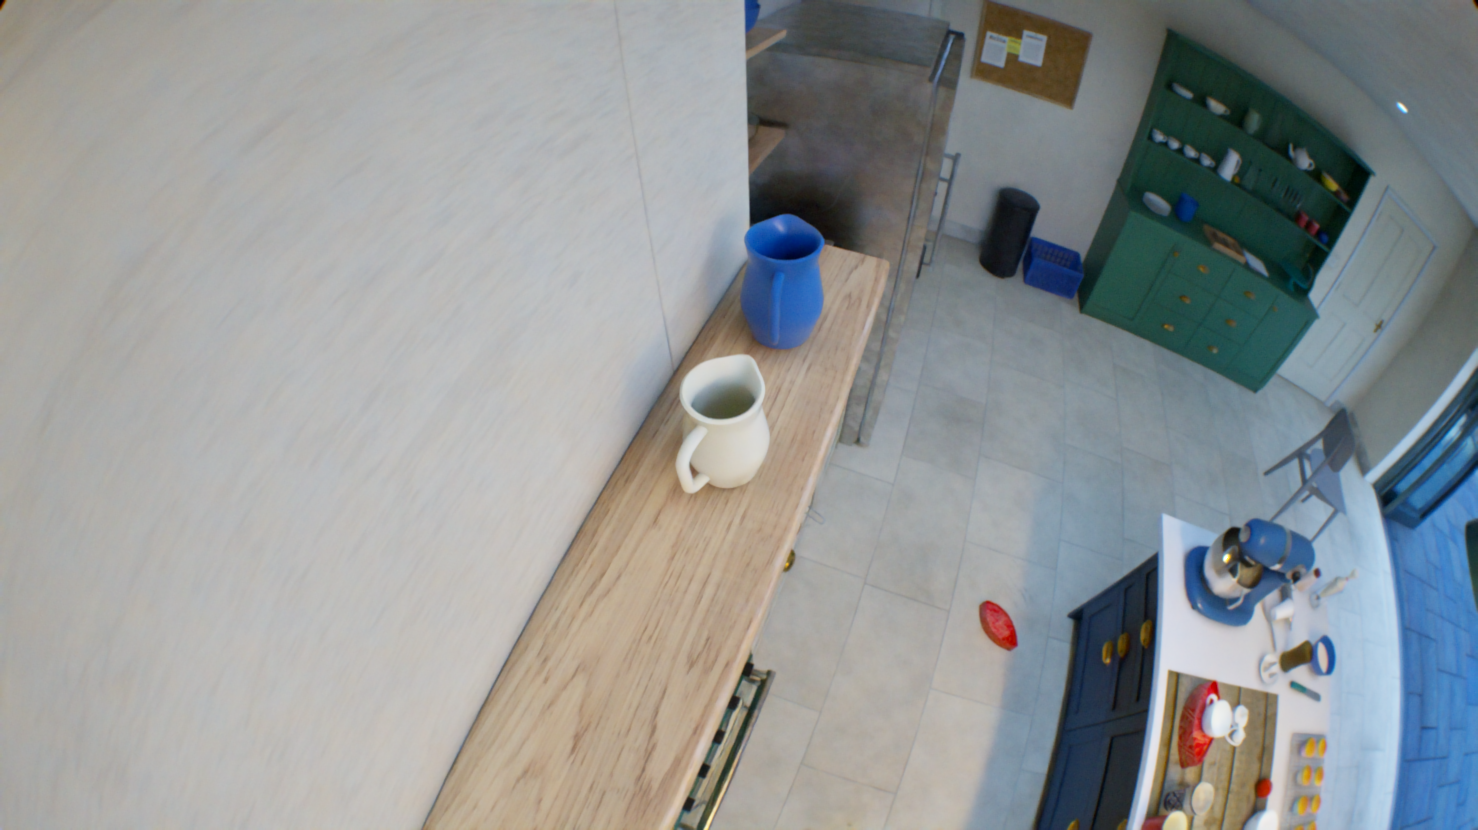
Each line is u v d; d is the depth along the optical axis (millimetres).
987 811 1576
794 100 1345
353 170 133
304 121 106
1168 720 949
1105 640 1603
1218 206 2302
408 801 235
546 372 289
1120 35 1908
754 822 1632
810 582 2186
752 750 1796
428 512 225
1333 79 1080
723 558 364
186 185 76
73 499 57
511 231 223
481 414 245
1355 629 1574
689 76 314
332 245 137
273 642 142
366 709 198
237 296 107
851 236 1658
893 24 1440
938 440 2575
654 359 421
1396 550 1759
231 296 105
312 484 155
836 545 2279
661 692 312
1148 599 1407
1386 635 1441
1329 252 1783
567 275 277
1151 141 2187
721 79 357
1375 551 1823
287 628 149
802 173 1540
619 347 361
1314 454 1884
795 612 2113
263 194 103
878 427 2631
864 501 2397
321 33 94
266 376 126
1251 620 1052
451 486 237
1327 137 1381
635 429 427
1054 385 2768
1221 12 1374
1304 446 1916
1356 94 995
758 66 1292
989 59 2457
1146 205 2447
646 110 286
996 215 3066
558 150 231
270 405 130
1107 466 2440
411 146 152
